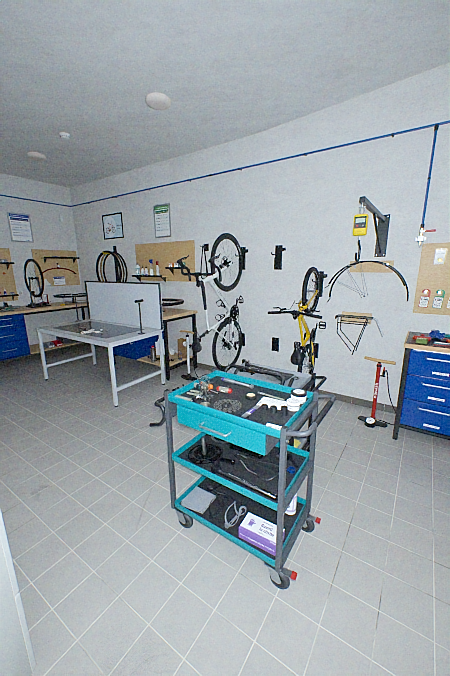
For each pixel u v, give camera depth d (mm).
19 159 4055
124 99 2630
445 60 2324
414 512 1861
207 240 4004
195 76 2329
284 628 1272
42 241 5248
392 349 2996
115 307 4189
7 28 1840
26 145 3595
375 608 1343
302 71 2348
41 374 4341
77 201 5466
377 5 1799
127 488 2086
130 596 1401
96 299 4395
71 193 5521
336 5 1782
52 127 3141
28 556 1600
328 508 1898
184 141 3523
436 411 2414
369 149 2765
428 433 2482
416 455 2417
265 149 3313
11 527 1781
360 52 2181
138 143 3568
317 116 2954
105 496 2015
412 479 2147
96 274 5251
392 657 1175
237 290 3895
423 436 2684
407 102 2543
